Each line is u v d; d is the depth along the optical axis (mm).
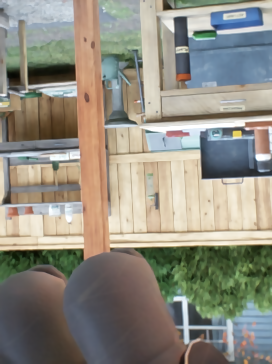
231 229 6824
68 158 6921
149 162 7047
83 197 2776
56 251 8156
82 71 2799
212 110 3618
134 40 5713
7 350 98
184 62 3753
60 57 6362
